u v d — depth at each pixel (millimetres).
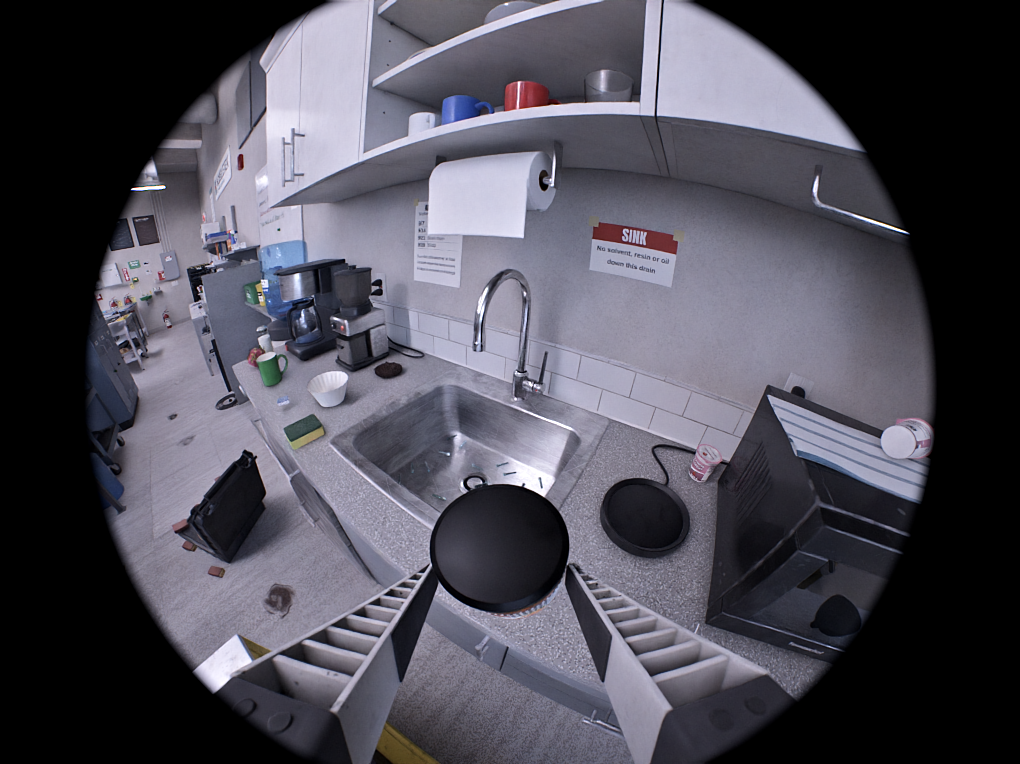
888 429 232
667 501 513
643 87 214
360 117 430
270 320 2177
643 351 682
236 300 1812
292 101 519
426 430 879
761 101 158
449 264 881
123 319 2062
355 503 485
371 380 883
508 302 830
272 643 698
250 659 266
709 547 423
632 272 619
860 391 386
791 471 261
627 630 70
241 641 286
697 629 294
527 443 827
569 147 415
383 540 428
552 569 112
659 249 562
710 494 540
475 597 105
